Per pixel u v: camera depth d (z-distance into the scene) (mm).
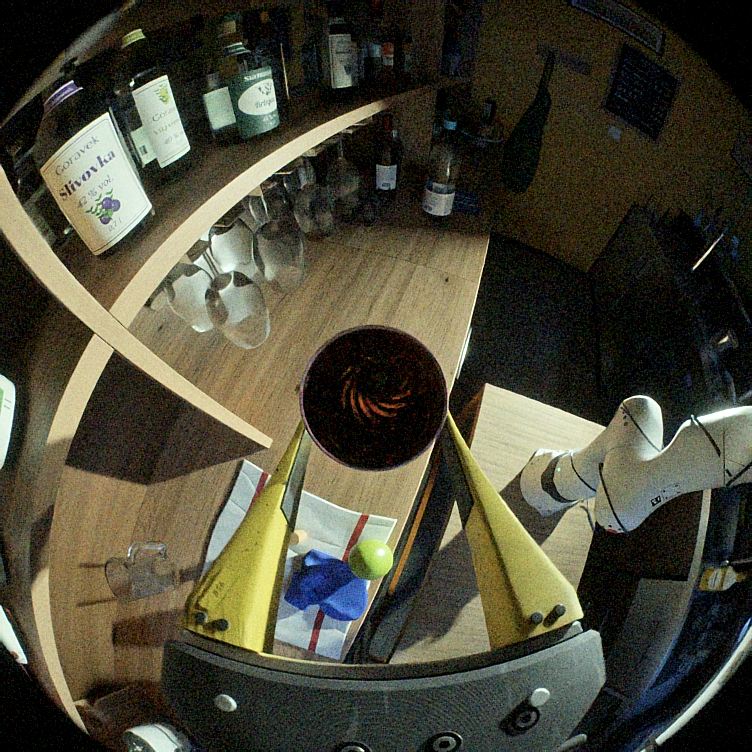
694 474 197
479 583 87
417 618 519
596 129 867
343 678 50
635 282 1180
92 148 70
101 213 117
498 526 90
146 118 121
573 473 458
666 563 471
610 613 579
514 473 666
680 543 454
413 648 481
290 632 352
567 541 580
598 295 1660
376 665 55
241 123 211
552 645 51
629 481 293
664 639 251
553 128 1036
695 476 195
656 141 627
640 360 1063
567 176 1291
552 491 526
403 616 1042
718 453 160
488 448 694
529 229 1831
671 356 811
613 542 825
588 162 1110
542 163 1306
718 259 672
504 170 1466
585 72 538
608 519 302
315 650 338
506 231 1949
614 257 1455
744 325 465
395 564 1157
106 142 79
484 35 613
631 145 797
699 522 408
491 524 92
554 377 1554
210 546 410
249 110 200
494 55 733
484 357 1601
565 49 462
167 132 155
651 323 1001
